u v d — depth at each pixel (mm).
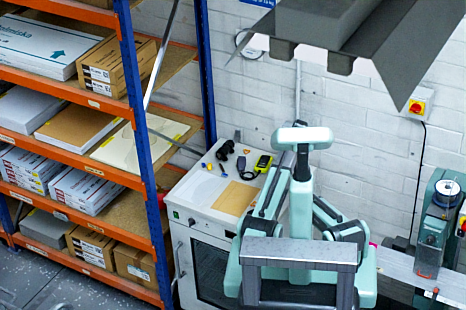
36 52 3506
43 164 4017
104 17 2951
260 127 3757
